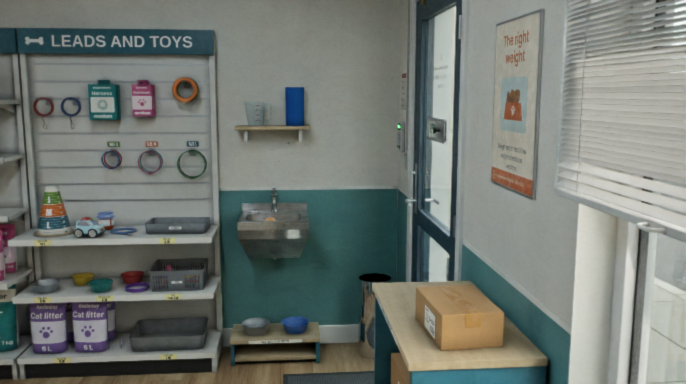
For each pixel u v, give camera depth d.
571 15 1.426
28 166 3.703
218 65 3.787
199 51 3.679
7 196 3.755
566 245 1.578
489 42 2.158
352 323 4.103
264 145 3.882
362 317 3.855
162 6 3.708
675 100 1.054
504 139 1.995
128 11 3.695
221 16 3.746
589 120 1.322
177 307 3.947
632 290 1.497
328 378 3.580
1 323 3.601
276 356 3.769
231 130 3.850
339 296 4.068
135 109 3.635
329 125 3.900
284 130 3.879
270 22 3.777
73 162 3.760
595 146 1.309
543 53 1.706
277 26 3.784
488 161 2.184
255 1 3.751
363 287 3.821
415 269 3.472
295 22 3.790
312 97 3.865
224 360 3.831
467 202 2.445
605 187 1.270
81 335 3.597
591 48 1.321
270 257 3.779
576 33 1.423
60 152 3.745
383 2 3.819
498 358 1.661
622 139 1.200
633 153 1.162
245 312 4.028
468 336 1.714
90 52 3.625
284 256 3.779
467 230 2.449
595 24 1.322
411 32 3.423
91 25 3.688
